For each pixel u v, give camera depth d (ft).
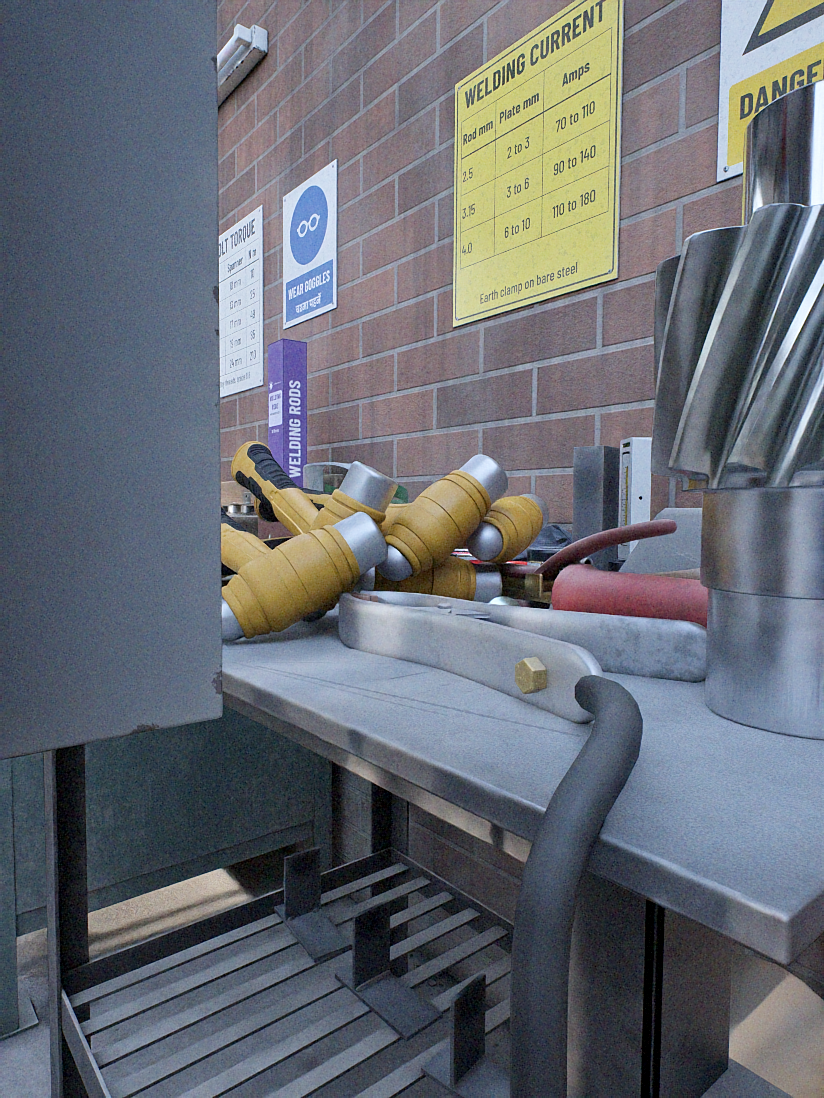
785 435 0.677
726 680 0.767
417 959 4.374
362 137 4.670
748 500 0.726
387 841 4.155
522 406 3.630
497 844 0.868
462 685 0.912
